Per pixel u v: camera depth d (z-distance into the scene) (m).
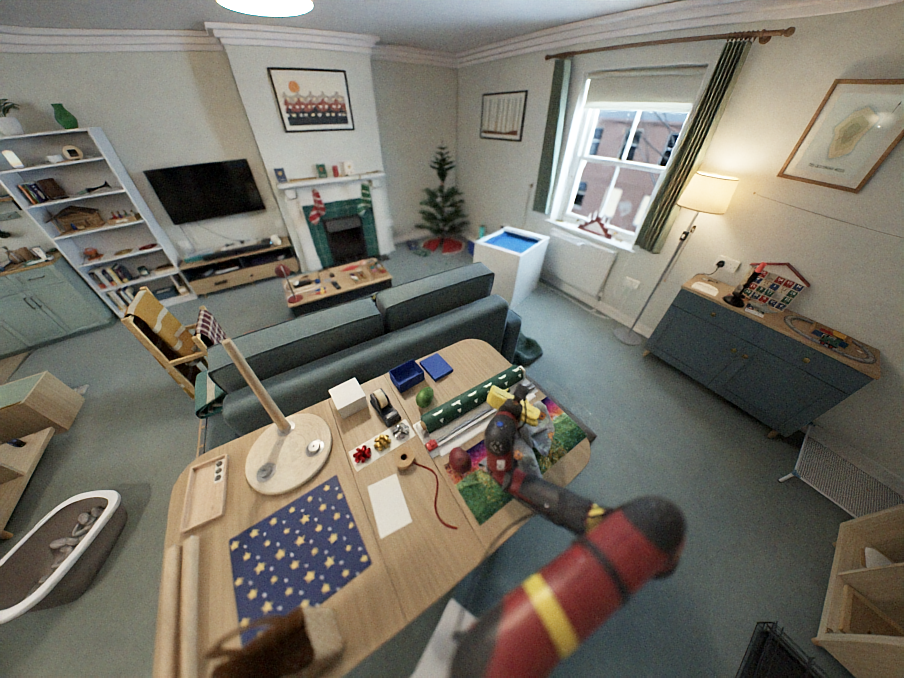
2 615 0.823
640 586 0.390
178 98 2.250
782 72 1.297
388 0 1.742
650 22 1.663
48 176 2.015
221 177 2.679
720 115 1.542
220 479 0.834
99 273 2.438
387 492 0.828
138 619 1.010
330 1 1.723
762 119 1.445
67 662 0.887
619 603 0.377
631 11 1.688
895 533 1.024
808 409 1.456
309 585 0.646
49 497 1.346
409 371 1.227
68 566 0.981
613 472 1.568
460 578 0.666
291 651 0.551
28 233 2.124
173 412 1.836
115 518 1.223
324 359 1.201
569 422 1.027
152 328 1.428
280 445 0.916
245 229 3.162
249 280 3.157
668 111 1.887
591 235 2.710
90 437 1.651
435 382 1.182
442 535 0.741
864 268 1.298
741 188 1.652
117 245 2.545
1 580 0.950
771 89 1.362
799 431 1.751
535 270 2.998
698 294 1.786
